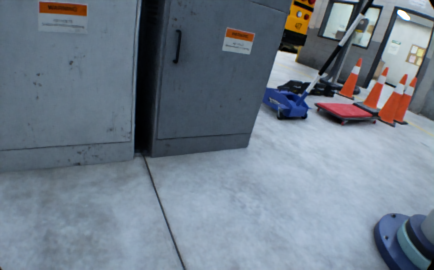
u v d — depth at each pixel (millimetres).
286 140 1620
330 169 1370
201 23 873
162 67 902
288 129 1820
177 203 880
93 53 751
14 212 658
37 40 645
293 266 722
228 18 912
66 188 816
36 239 606
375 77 9200
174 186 962
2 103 677
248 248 759
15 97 692
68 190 810
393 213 1004
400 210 1112
